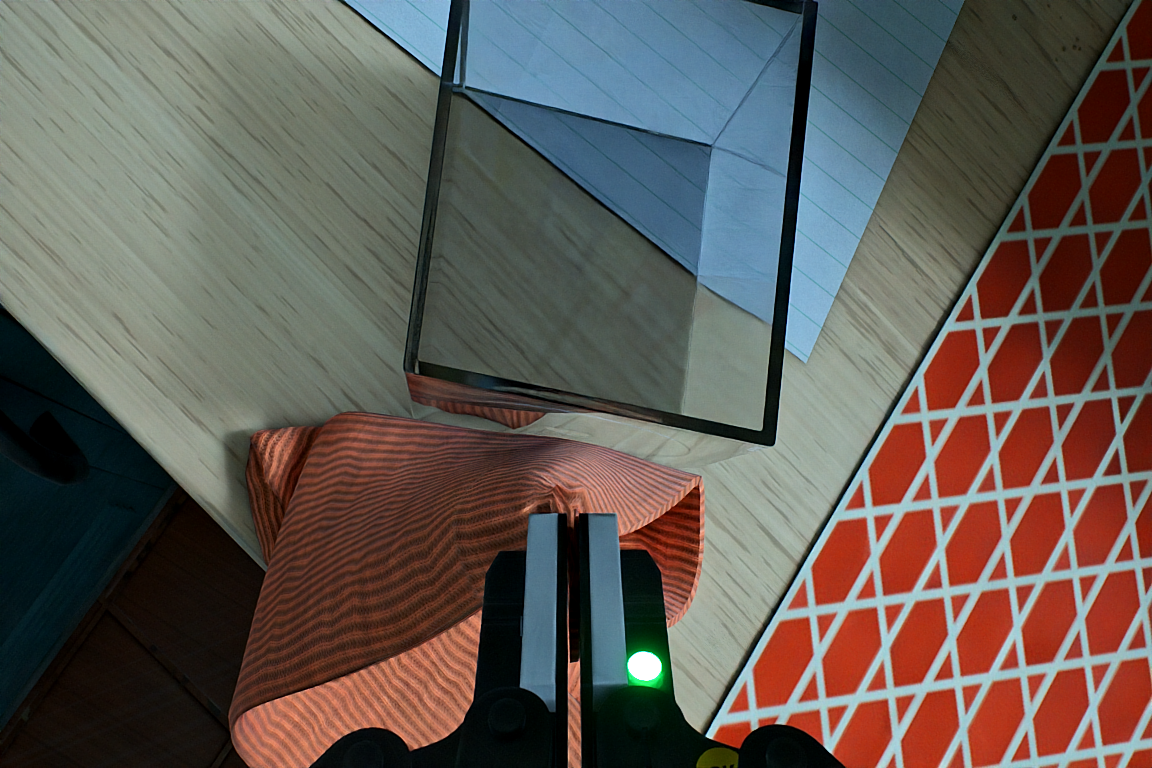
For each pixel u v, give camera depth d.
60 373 0.553
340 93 0.273
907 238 0.292
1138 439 0.293
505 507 0.176
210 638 0.954
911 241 0.292
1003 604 0.281
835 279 0.286
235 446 0.259
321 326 0.265
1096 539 0.288
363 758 0.126
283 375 0.262
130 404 0.256
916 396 0.285
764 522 0.277
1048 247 0.296
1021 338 0.291
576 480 0.180
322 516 0.226
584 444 0.215
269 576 0.229
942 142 0.297
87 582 0.830
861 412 0.284
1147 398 0.295
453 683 0.253
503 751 0.128
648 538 0.214
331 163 0.270
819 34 0.293
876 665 0.274
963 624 0.279
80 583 0.801
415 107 0.275
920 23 0.299
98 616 0.944
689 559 0.207
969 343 0.289
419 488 0.211
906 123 0.294
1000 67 0.302
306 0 0.274
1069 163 0.300
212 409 0.259
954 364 0.287
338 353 0.265
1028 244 0.295
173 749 0.939
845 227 0.288
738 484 0.277
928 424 0.284
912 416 0.284
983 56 0.302
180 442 0.257
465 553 0.181
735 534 0.275
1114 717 0.282
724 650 0.271
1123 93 0.305
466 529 0.181
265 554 0.255
